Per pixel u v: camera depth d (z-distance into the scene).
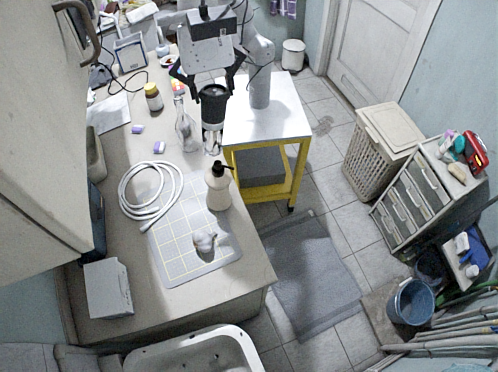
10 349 0.357
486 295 1.112
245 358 0.706
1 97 0.121
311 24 2.066
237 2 0.697
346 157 1.744
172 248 0.729
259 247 0.734
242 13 0.738
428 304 1.259
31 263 0.197
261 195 1.555
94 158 0.868
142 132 0.919
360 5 1.517
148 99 0.902
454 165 1.014
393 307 1.305
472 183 1.011
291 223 1.709
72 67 0.272
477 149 0.960
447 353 0.819
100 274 0.615
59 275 0.649
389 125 1.368
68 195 0.206
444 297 1.365
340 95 2.245
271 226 1.701
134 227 0.759
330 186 1.836
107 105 0.986
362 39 1.705
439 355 0.856
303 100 2.212
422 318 1.230
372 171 1.566
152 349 0.677
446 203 1.032
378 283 1.536
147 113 0.962
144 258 0.718
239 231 0.755
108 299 0.588
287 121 1.154
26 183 0.139
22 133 0.142
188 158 0.864
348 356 1.349
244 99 1.216
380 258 1.607
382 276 1.555
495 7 0.715
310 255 1.617
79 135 0.268
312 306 1.481
